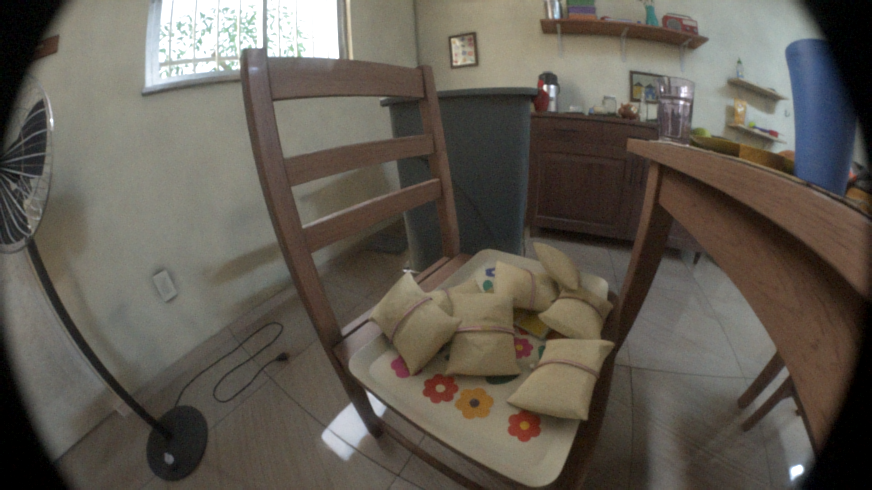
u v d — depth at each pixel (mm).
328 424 606
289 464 463
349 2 1118
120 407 352
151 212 568
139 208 519
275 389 703
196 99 628
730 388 402
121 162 419
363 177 1632
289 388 715
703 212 201
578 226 1472
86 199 309
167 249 645
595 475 386
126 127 401
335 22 1165
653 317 850
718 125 944
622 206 1274
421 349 305
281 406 643
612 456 417
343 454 519
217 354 812
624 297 469
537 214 1590
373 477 463
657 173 342
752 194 78
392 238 1814
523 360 317
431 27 1697
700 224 207
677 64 951
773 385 277
